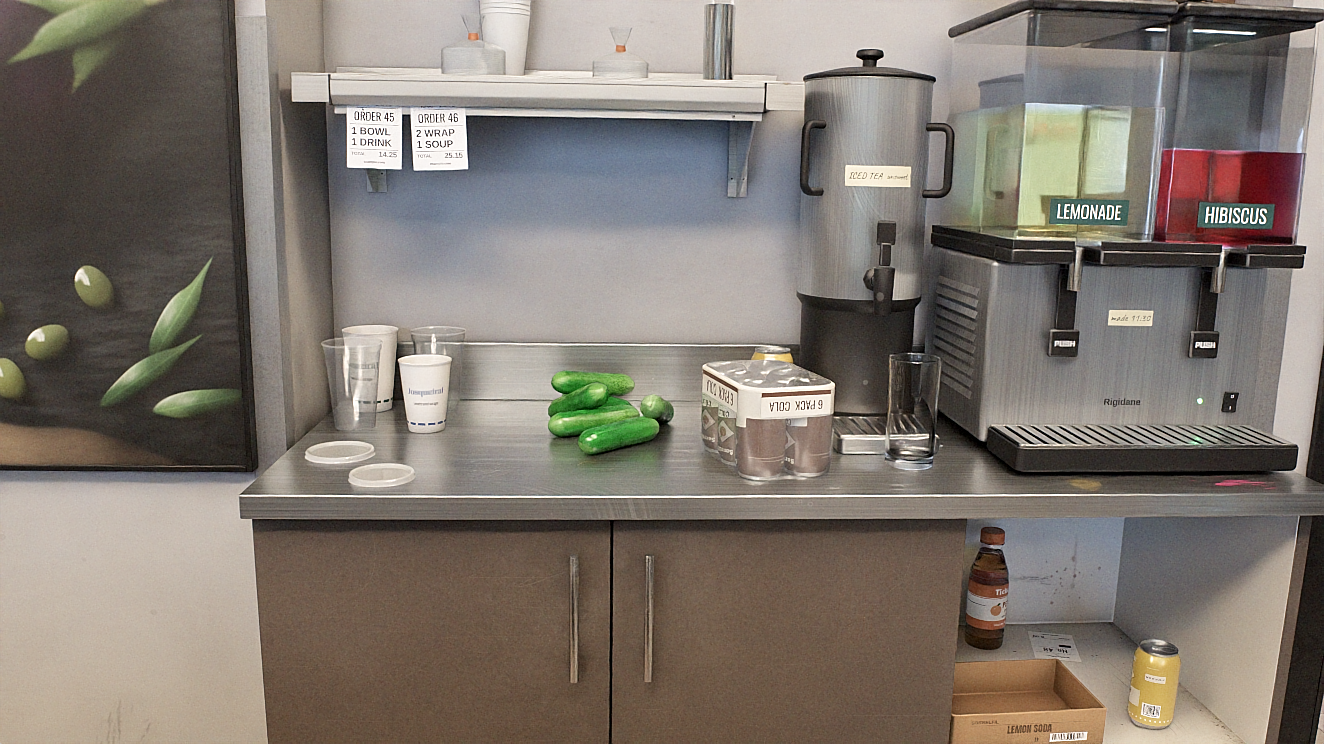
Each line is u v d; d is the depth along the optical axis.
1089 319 1.487
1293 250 1.413
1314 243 1.536
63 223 1.409
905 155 1.558
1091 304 1.483
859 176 1.556
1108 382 1.507
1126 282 1.480
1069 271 1.434
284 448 1.506
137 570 1.530
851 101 1.541
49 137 1.386
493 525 1.313
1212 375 1.514
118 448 1.472
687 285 1.798
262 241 1.449
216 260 1.430
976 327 1.527
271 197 1.439
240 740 1.591
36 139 1.386
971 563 1.884
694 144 1.753
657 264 1.788
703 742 1.387
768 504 1.302
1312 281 1.547
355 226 1.747
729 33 1.576
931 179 1.786
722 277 1.798
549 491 1.301
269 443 1.504
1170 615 1.723
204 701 1.575
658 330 1.810
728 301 1.807
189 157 1.402
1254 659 1.491
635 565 1.334
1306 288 1.549
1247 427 1.507
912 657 1.380
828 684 1.381
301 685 1.340
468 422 1.641
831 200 1.582
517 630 1.342
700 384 1.815
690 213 1.775
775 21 1.722
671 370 1.808
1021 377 1.498
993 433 1.478
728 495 1.299
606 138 1.743
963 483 1.364
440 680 1.349
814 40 1.732
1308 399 1.583
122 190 1.405
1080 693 1.563
